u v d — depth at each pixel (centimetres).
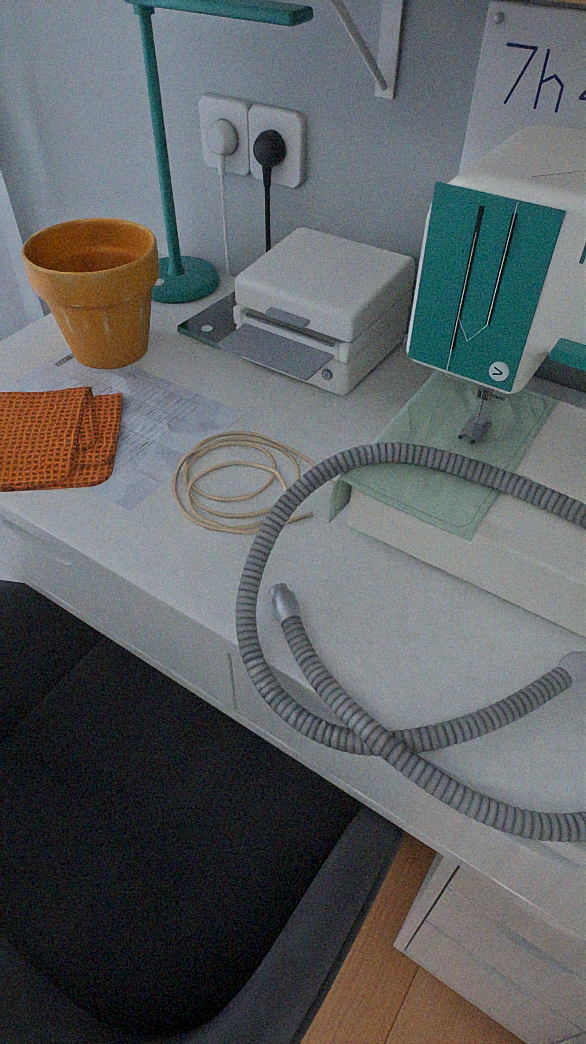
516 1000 82.8
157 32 79.5
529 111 62.1
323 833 68.7
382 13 64.3
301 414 70.9
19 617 72.7
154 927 62.5
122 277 66.9
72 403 70.3
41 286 67.5
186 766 74.0
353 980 99.1
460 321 43.4
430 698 47.8
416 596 54.2
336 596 54.1
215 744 75.6
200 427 69.2
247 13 61.1
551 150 40.3
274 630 51.8
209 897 64.3
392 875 109.0
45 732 75.8
